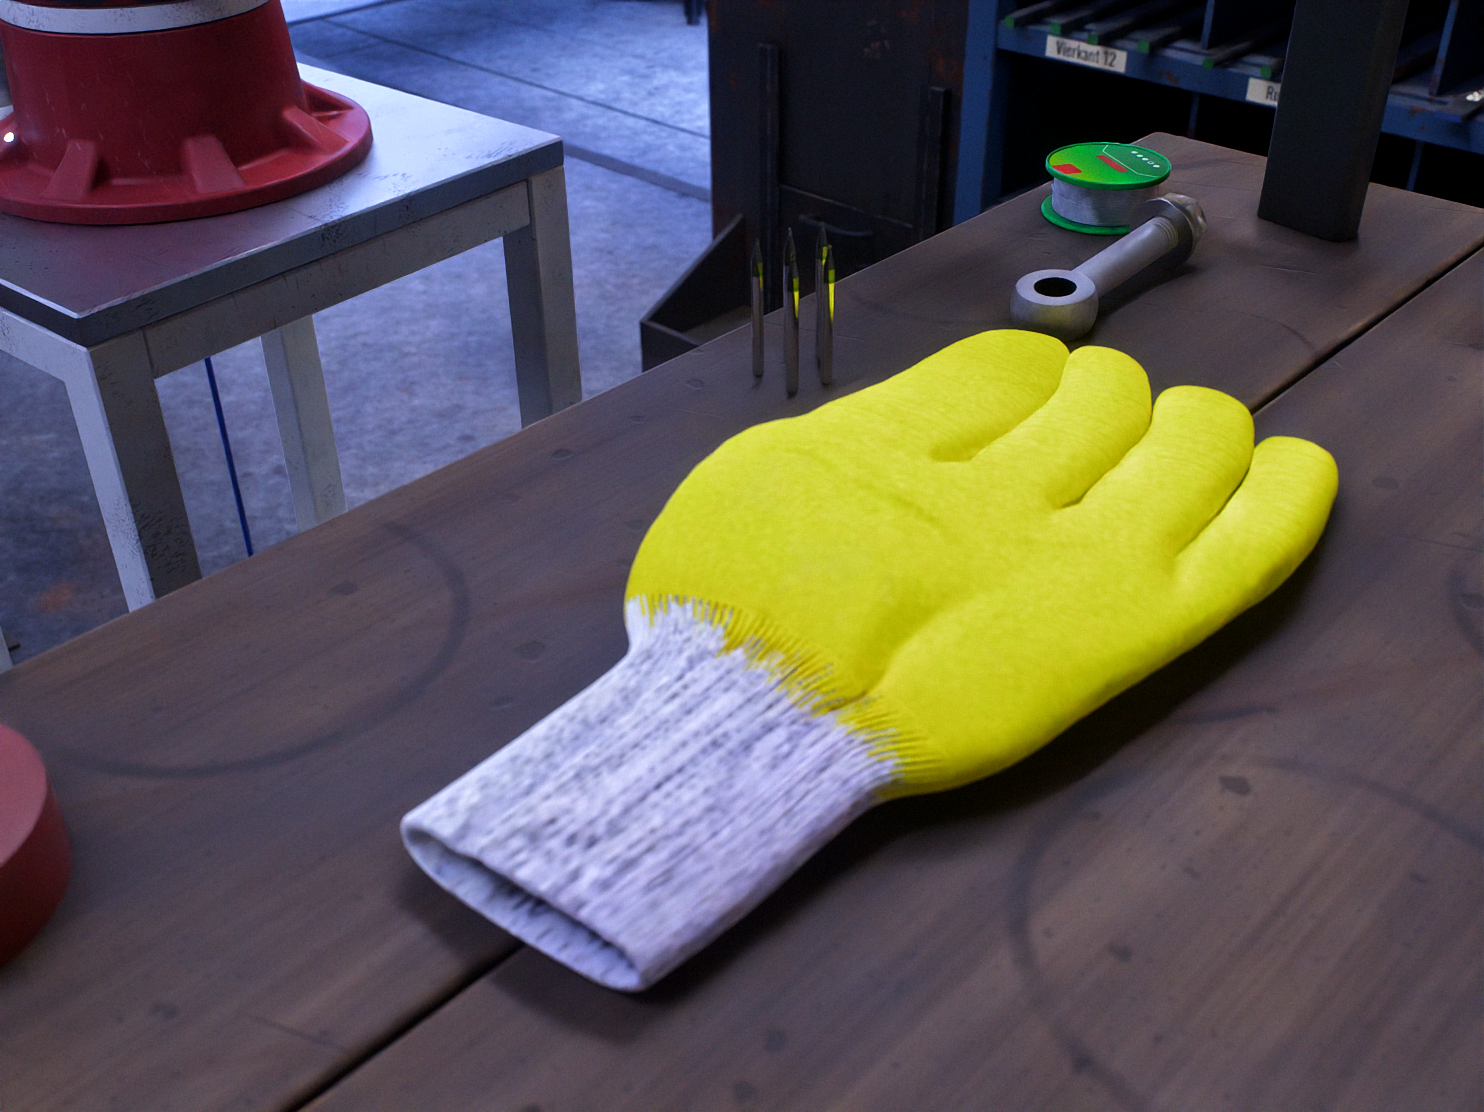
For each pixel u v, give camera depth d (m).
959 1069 0.255
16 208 0.767
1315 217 0.542
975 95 1.823
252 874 0.293
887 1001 0.266
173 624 0.359
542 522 0.395
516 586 0.371
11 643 1.826
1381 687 0.336
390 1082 0.254
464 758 0.319
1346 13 0.507
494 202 0.844
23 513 2.077
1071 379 0.427
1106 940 0.277
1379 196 0.576
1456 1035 0.260
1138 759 0.318
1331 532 0.388
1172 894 0.286
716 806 0.282
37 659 0.349
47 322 0.694
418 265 0.817
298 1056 0.258
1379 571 0.373
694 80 3.657
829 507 0.342
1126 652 0.318
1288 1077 0.253
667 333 2.305
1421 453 0.420
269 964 0.274
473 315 2.584
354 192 0.796
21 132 0.795
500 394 2.349
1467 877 0.290
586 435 0.432
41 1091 0.253
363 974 0.272
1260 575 0.345
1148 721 0.328
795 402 0.447
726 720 0.299
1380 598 0.364
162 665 0.346
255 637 0.355
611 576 0.374
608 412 0.443
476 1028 0.262
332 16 3.313
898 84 2.101
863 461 0.358
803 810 0.283
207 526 2.046
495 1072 0.255
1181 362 0.466
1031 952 0.275
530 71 3.728
